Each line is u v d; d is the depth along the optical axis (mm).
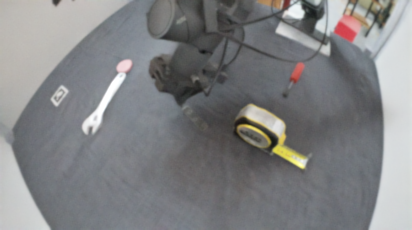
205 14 185
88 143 384
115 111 422
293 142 350
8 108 397
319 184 299
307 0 378
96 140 386
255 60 469
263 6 625
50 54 516
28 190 318
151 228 288
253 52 485
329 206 272
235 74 448
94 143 383
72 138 394
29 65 440
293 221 271
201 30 203
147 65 490
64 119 426
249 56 477
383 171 271
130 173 344
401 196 164
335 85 413
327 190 289
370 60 462
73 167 354
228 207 301
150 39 552
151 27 192
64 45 562
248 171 331
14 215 185
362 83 411
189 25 186
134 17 650
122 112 419
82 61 546
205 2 176
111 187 330
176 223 292
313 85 417
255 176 325
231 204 303
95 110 430
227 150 355
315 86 415
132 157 361
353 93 396
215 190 319
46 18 419
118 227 288
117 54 533
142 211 305
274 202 296
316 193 291
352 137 336
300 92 409
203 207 305
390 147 274
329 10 2180
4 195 198
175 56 265
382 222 185
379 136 322
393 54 323
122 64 486
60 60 576
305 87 415
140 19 633
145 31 581
